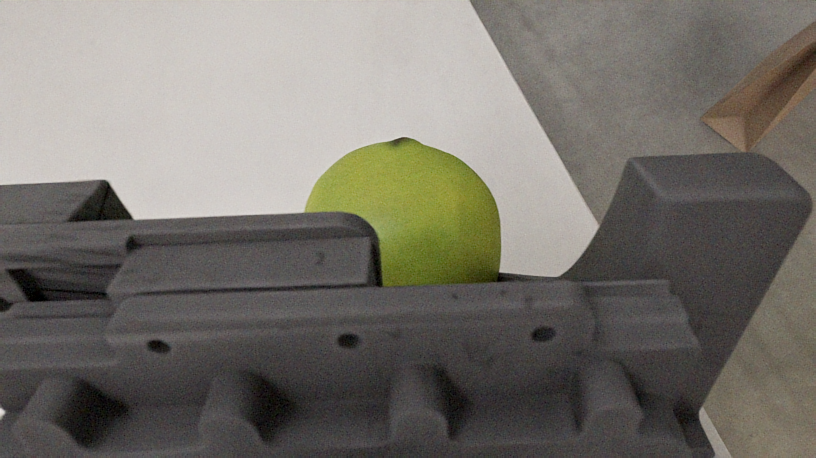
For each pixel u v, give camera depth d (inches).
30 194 2.80
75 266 2.54
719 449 11.35
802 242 41.00
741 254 2.72
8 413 2.38
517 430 2.18
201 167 14.26
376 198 5.59
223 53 15.59
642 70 47.13
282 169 14.15
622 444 2.15
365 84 15.01
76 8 16.42
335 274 2.20
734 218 2.56
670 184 2.56
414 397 2.04
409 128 14.44
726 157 2.72
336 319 1.98
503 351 2.10
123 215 3.04
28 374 2.21
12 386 2.27
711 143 44.32
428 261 5.48
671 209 2.53
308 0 16.17
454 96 14.75
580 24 49.18
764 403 37.01
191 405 2.36
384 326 2.01
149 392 2.29
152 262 2.33
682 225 2.59
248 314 1.98
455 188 5.75
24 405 2.36
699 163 2.69
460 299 1.99
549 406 2.26
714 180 2.56
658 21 48.96
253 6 16.17
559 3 50.14
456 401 2.30
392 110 14.67
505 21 49.63
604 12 49.57
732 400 37.16
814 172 43.04
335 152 14.27
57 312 2.46
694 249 2.69
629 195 2.82
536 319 1.98
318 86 15.04
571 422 2.17
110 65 15.59
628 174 2.81
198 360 2.15
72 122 14.93
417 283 5.52
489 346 2.08
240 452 2.20
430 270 5.50
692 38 48.15
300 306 2.00
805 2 49.09
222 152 14.40
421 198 5.55
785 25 48.26
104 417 2.31
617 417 2.02
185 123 14.78
